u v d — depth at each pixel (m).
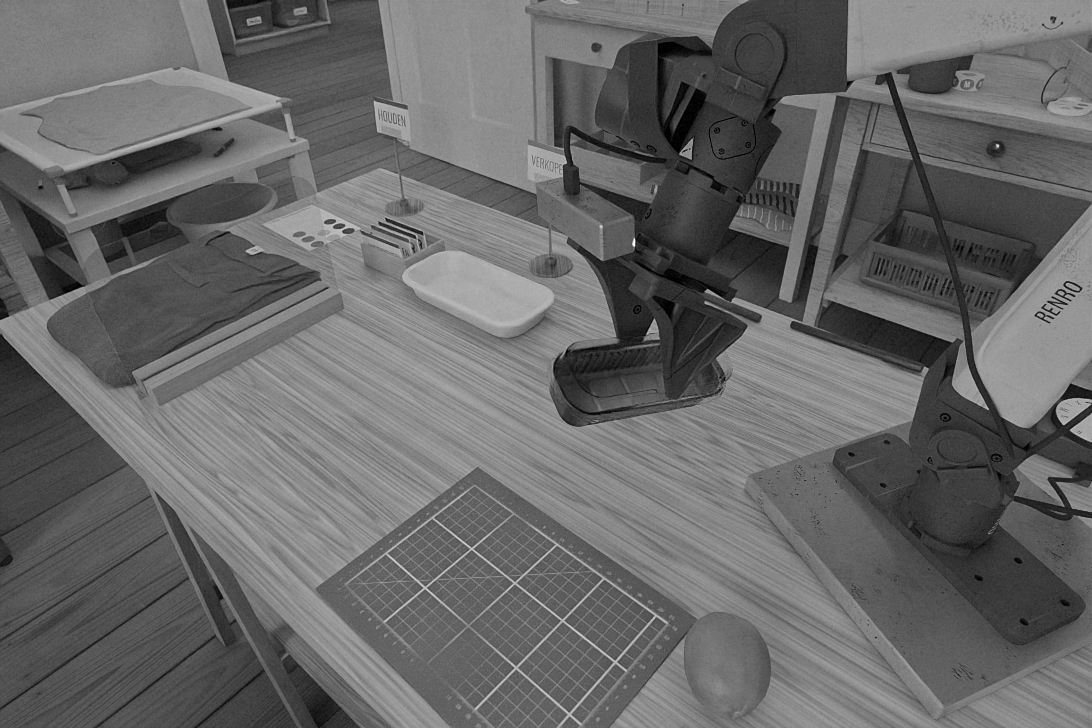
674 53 0.478
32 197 1.879
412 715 0.479
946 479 0.500
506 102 2.830
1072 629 0.499
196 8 2.430
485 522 0.608
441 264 0.938
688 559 0.576
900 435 0.660
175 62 2.461
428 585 0.558
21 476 1.719
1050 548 0.554
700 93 0.497
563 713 0.475
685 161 0.484
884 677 0.493
